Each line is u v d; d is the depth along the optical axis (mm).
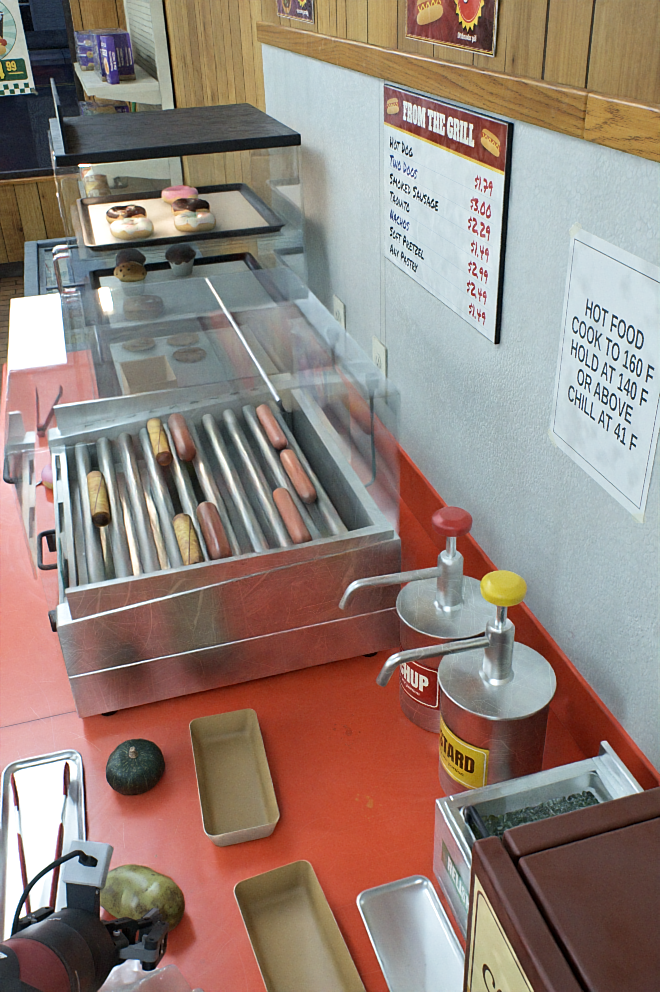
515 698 996
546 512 1144
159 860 1035
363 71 1484
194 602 1167
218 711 1237
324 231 1923
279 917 966
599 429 983
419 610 1136
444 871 963
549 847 528
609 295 920
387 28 1398
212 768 1149
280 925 958
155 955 798
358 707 1234
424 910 965
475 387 1292
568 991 454
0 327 5253
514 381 1168
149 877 962
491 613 1127
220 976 914
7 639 1388
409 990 891
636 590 970
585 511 1047
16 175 5865
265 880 977
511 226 1102
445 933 941
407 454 1642
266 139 1755
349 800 1098
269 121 1917
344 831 1060
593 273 941
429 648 980
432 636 1097
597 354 961
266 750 1173
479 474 1334
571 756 1144
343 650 1279
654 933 477
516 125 1047
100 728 1218
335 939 920
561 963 466
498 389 1219
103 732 1212
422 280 1398
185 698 1262
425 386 1490
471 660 1052
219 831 1065
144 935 812
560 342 1032
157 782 1115
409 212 1401
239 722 1192
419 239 1380
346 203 1737
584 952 470
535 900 505
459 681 1023
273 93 2147
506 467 1237
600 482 1001
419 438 1564
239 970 918
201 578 1155
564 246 991
